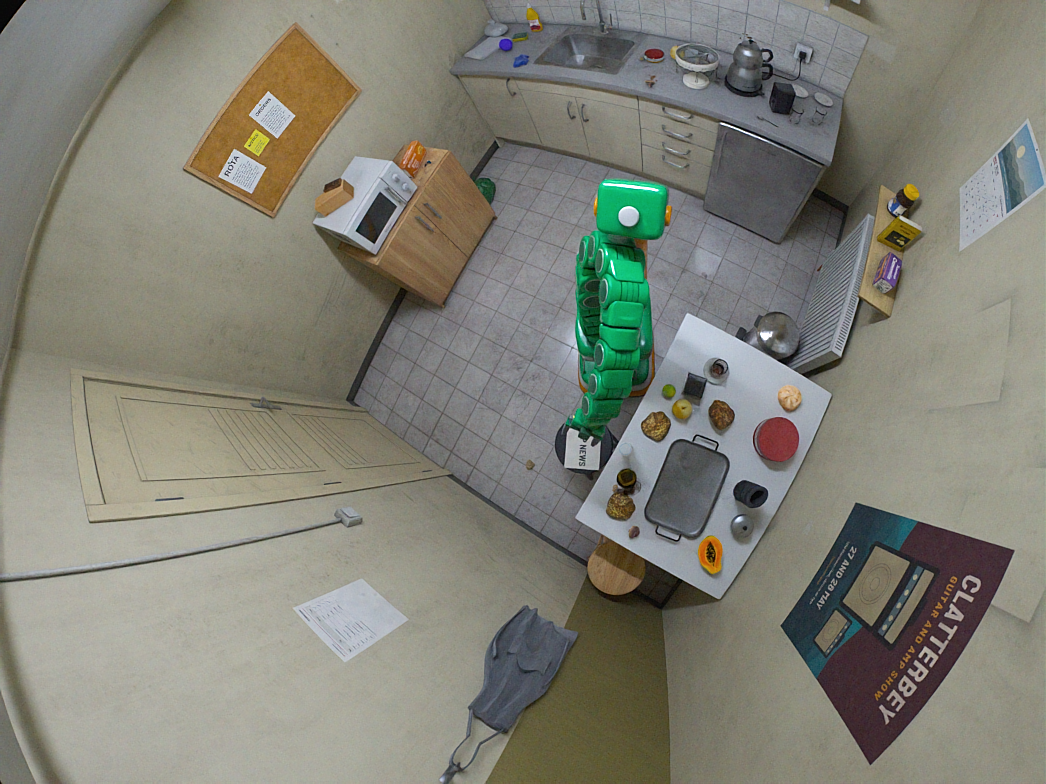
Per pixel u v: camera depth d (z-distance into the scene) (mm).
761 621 921
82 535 412
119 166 629
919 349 712
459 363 2517
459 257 2396
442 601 1165
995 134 295
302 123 1266
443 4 1336
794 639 709
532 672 960
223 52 701
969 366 474
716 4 977
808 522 996
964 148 473
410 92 1660
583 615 1520
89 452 587
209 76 731
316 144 1403
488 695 803
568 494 2241
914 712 246
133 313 1004
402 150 1879
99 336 872
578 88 1588
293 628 706
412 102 1722
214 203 1137
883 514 638
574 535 2209
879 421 827
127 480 667
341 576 1000
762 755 496
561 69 1508
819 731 413
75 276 660
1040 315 247
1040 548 166
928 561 419
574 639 1274
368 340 2600
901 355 808
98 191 598
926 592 384
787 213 1629
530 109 1953
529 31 1607
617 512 1403
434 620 1049
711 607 1340
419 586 1179
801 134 1146
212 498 891
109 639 306
